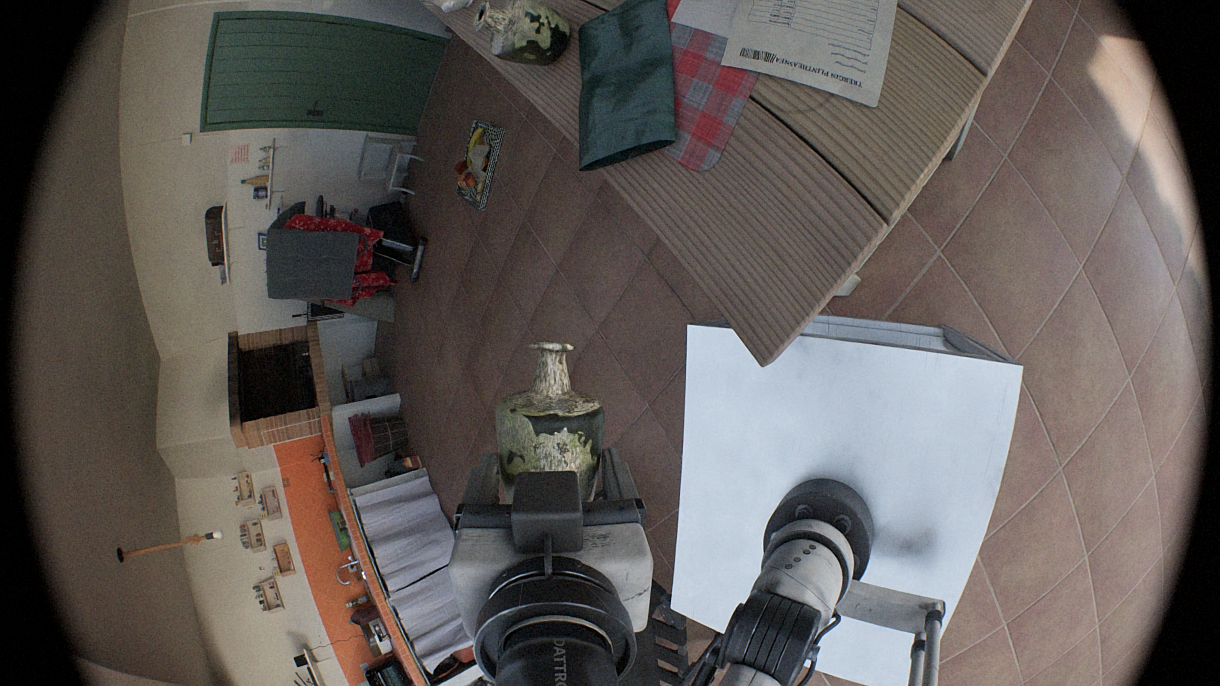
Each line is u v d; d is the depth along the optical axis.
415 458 3.418
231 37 1.093
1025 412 0.581
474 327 2.328
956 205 0.680
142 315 1.524
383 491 2.928
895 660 0.363
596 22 0.367
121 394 1.064
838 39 0.213
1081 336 0.426
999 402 0.280
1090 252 0.370
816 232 0.263
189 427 1.960
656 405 1.456
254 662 1.661
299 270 2.041
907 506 0.371
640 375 1.491
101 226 0.674
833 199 0.249
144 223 1.245
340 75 1.996
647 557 0.161
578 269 1.651
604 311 1.578
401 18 1.980
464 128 2.243
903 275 0.824
